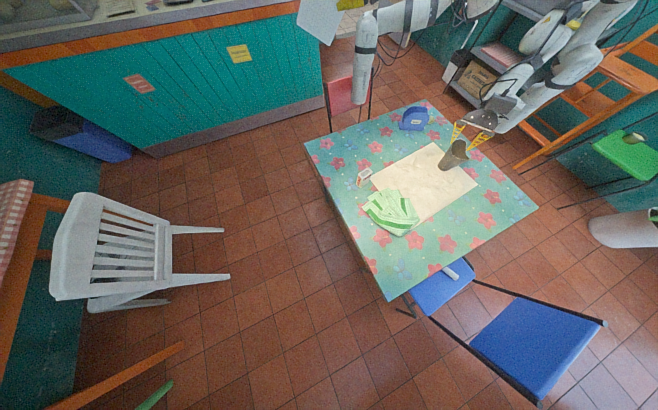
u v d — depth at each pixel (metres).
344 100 0.964
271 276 1.218
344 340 1.071
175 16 0.953
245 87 1.426
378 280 0.543
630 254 1.303
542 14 1.206
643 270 1.256
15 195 0.657
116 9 0.911
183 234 1.336
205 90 1.322
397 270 0.556
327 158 0.739
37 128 1.233
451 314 1.133
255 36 1.178
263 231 1.351
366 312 1.133
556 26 0.408
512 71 0.483
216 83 1.314
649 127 1.187
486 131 0.569
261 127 1.811
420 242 0.594
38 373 0.893
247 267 1.241
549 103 1.510
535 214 1.431
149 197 1.464
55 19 0.840
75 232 0.535
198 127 1.541
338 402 0.956
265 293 1.174
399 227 0.569
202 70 1.212
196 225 1.366
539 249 1.312
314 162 0.730
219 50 1.161
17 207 0.650
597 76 1.291
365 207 0.639
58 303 1.044
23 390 0.839
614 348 1.066
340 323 1.107
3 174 1.049
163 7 0.950
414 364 1.026
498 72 1.622
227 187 1.511
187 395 0.962
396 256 0.574
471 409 0.949
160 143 1.513
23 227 0.672
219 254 1.277
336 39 2.561
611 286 1.210
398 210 0.609
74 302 1.105
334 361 1.029
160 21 0.946
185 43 1.065
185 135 1.549
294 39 1.287
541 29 0.424
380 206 0.626
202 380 0.989
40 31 0.832
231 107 1.515
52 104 1.371
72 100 1.067
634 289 1.204
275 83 1.501
